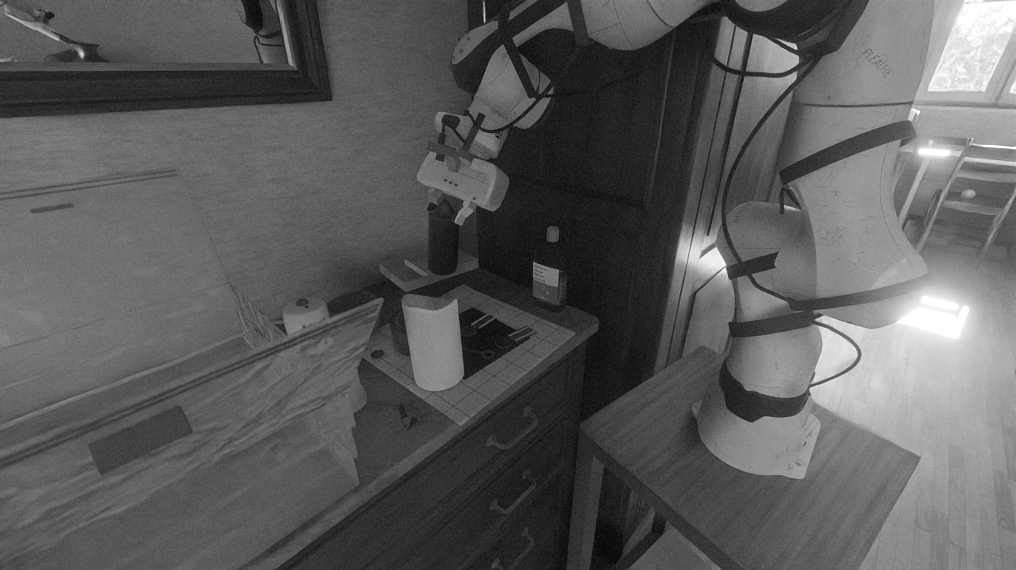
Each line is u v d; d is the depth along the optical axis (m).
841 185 0.461
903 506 1.439
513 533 0.890
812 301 0.507
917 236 3.545
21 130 0.539
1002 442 1.686
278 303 0.848
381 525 0.572
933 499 1.463
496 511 0.803
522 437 0.781
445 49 0.947
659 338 0.883
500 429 0.722
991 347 2.259
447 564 0.731
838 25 0.403
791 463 0.658
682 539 1.336
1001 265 3.196
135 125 0.615
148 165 0.639
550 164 0.922
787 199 1.431
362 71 0.829
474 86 0.662
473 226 1.182
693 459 0.676
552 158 0.913
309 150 0.802
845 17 0.399
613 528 1.201
